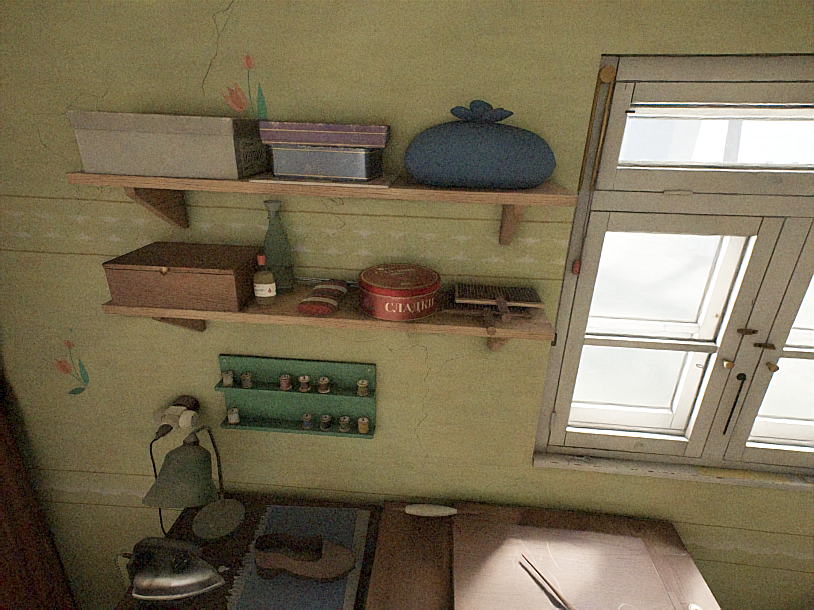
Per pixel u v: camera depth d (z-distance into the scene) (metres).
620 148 1.003
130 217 1.127
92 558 1.626
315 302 0.983
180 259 1.001
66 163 1.088
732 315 1.127
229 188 0.876
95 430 1.400
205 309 0.987
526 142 0.828
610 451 1.312
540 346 1.170
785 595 1.421
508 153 0.826
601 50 0.910
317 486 1.417
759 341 1.148
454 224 1.066
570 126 0.966
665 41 0.897
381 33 0.930
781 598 1.427
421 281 0.987
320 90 0.980
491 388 1.230
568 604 1.043
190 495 1.078
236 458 1.400
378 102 0.979
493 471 1.338
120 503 1.512
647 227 1.063
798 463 1.274
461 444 1.310
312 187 0.861
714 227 1.051
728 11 0.872
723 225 1.048
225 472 1.425
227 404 1.308
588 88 0.937
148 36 0.969
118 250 1.164
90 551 1.613
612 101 0.969
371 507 1.400
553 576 1.125
